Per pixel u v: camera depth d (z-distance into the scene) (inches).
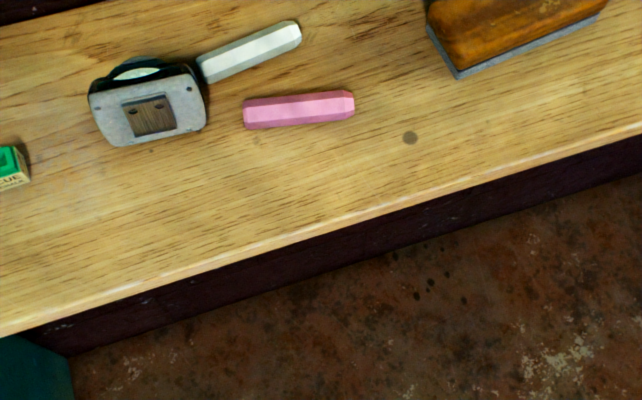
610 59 22.14
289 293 60.01
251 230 20.34
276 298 59.88
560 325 58.70
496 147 21.15
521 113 21.54
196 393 57.22
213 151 21.27
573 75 21.97
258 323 59.14
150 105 19.68
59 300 19.71
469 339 58.38
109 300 20.28
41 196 20.83
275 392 57.12
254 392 57.15
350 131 21.43
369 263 60.84
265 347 58.42
